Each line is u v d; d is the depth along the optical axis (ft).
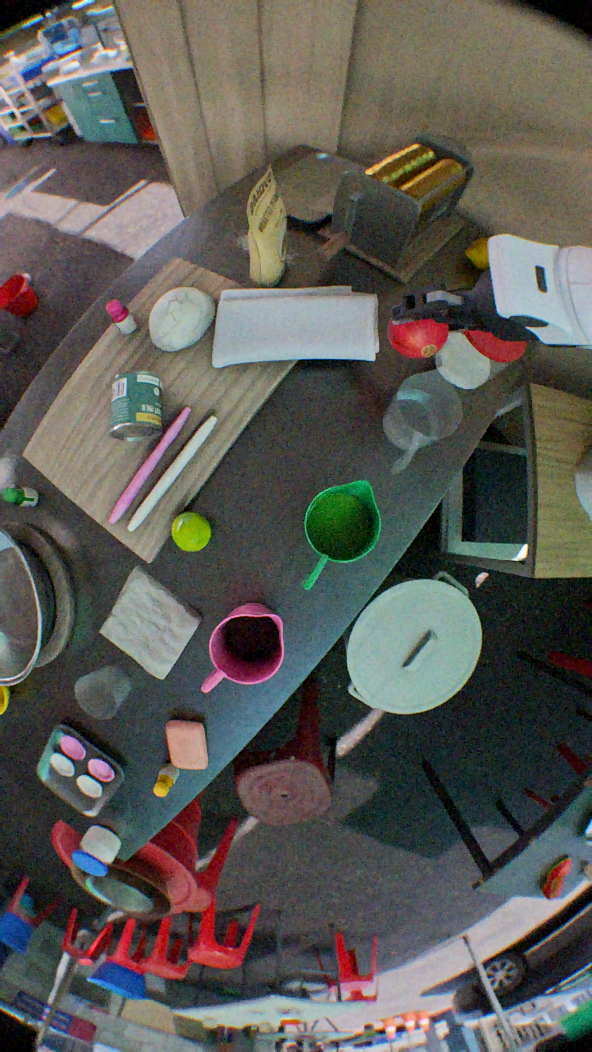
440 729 4.360
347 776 4.353
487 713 4.367
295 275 1.663
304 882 4.380
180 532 1.488
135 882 1.850
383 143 1.544
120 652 1.676
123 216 4.204
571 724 4.397
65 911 4.355
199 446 1.577
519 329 0.768
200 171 2.481
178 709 1.683
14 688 1.671
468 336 1.284
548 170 0.967
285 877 4.374
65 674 1.674
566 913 4.570
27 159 4.087
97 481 1.600
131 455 1.600
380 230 1.398
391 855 4.389
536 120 0.690
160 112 1.595
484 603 4.344
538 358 2.653
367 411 1.676
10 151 4.043
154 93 1.302
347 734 4.344
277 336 1.458
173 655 1.634
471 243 1.670
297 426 1.673
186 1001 3.653
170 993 3.797
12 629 1.661
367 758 4.353
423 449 1.681
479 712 4.365
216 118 1.652
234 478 1.673
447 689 2.929
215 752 1.688
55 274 4.205
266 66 0.947
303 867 4.373
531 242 0.520
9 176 4.092
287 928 4.402
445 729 4.361
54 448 1.594
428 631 2.893
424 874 4.408
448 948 4.492
